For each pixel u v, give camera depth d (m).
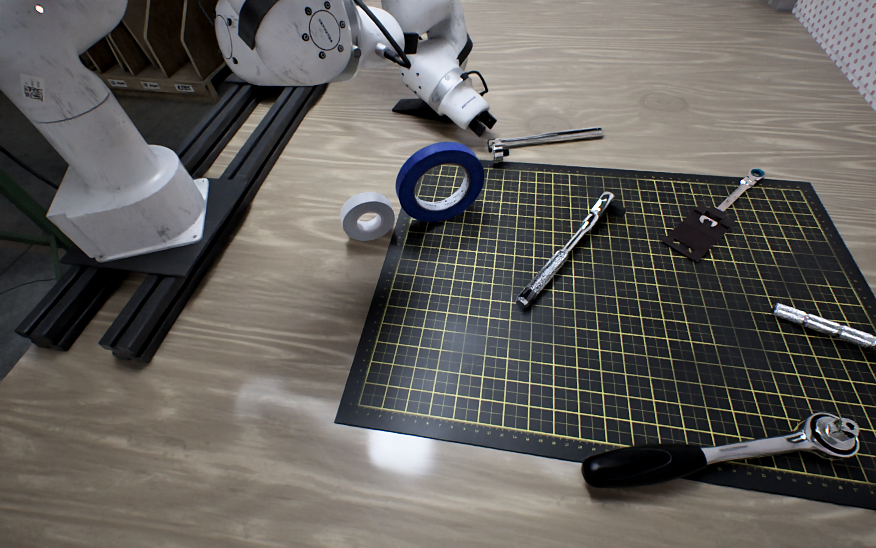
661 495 0.388
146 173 0.506
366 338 0.500
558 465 0.408
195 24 2.255
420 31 0.638
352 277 0.562
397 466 0.413
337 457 0.421
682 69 0.856
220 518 0.392
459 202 0.599
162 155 0.545
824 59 0.856
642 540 0.367
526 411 0.439
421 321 0.512
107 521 0.395
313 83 0.336
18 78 0.386
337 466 0.416
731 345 0.474
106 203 0.492
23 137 2.338
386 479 0.407
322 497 0.399
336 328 0.514
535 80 0.855
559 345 0.484
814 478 0.389
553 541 0.370
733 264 0.544
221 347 0.504
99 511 0.400
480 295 0.531
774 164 0.664
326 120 0.798
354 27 0.371
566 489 0.395
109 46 2.485
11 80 0.386
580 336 0.490
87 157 0.456
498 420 0.434
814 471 0.392
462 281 0.546
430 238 0.595
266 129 0.726
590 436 0.421
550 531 0.375
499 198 0.640
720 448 0.390
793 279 0.526
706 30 0.957
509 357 0.477
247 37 0.305
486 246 0.582
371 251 0.589
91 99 0.431
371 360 0.482
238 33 0.311
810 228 0.576
